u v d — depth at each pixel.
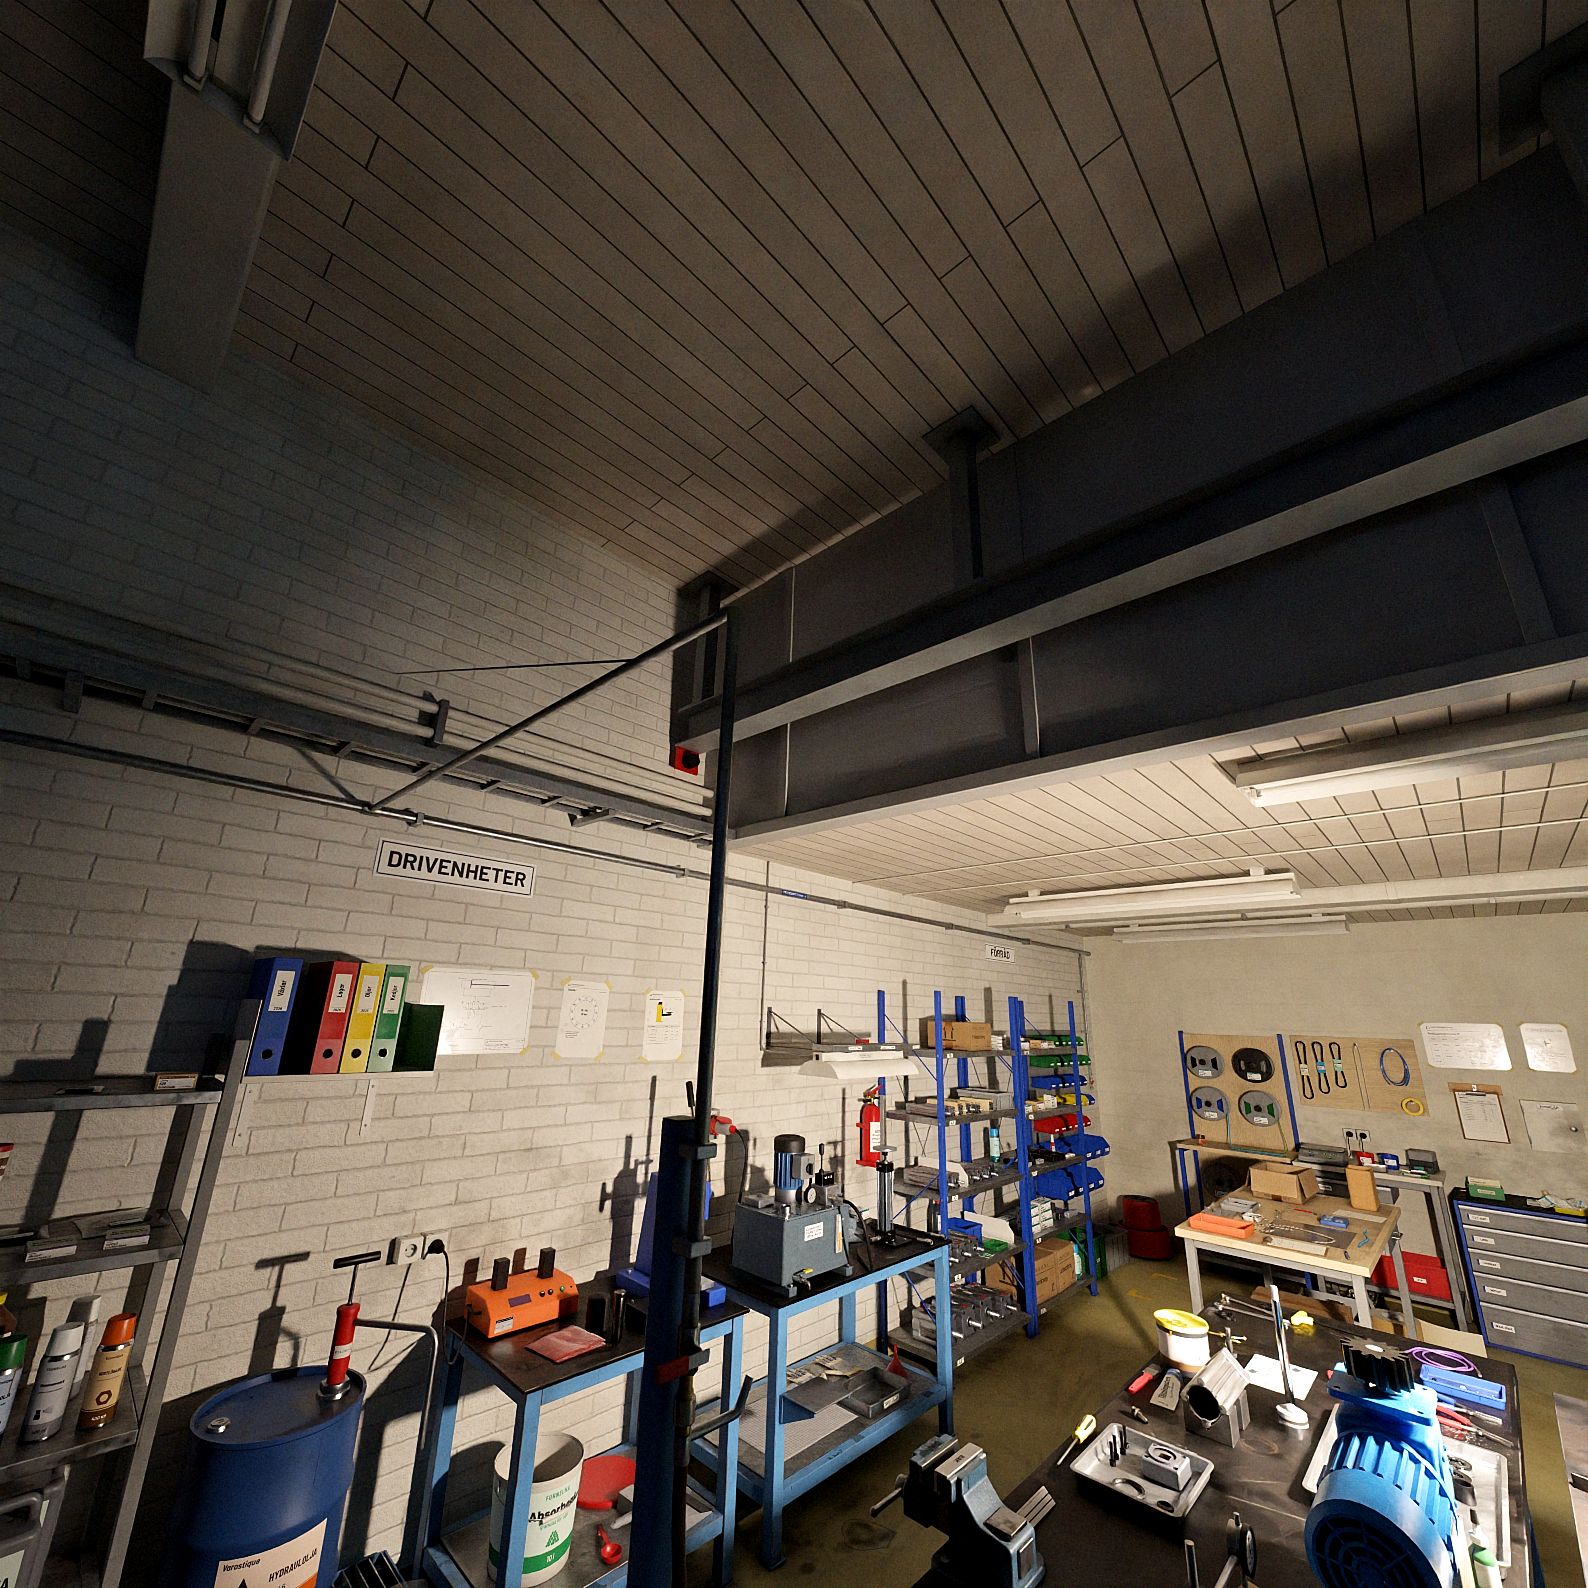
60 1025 1.841
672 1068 3.187
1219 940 6.059
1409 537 1.766
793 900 3.974
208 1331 1.934
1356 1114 5.174
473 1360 2.169
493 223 2.023
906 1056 4.464
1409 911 4.822
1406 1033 5.088
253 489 2.399
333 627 2.503
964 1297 4.030
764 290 2.189
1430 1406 1.147
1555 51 1.579
